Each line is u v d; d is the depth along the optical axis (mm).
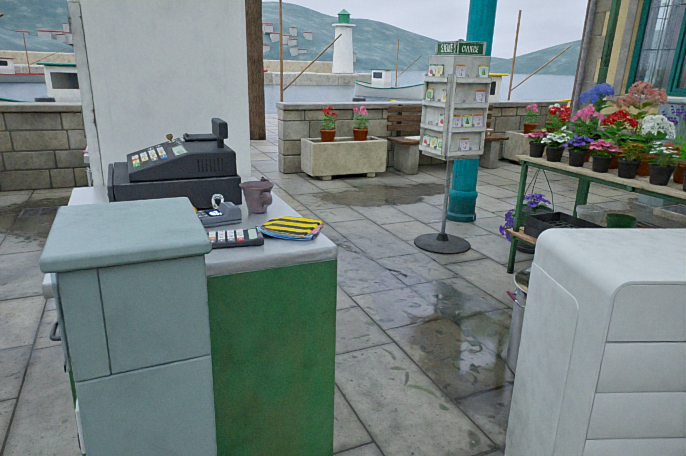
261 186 1565
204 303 783
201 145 1613
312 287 1270
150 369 780
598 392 1199
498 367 2292
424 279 3223
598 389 1189
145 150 1696
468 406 2023
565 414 1308
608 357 1163
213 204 1490
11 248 3579
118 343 746
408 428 1891
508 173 6599
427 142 3634
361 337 2514
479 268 3424
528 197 3695
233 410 1282
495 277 3283
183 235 762
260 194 1490
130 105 1785
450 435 1861
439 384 2157
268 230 1317
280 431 1363
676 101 4749
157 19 1741
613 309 1124
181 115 1864
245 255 1186
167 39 1772
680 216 4582
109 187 1412
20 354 2309
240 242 1234
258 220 1454
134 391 779
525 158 3086
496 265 3484
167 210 888
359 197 5206
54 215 4352
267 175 6130
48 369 2202
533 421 1481
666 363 1179
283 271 1222
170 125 1859
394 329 2598
